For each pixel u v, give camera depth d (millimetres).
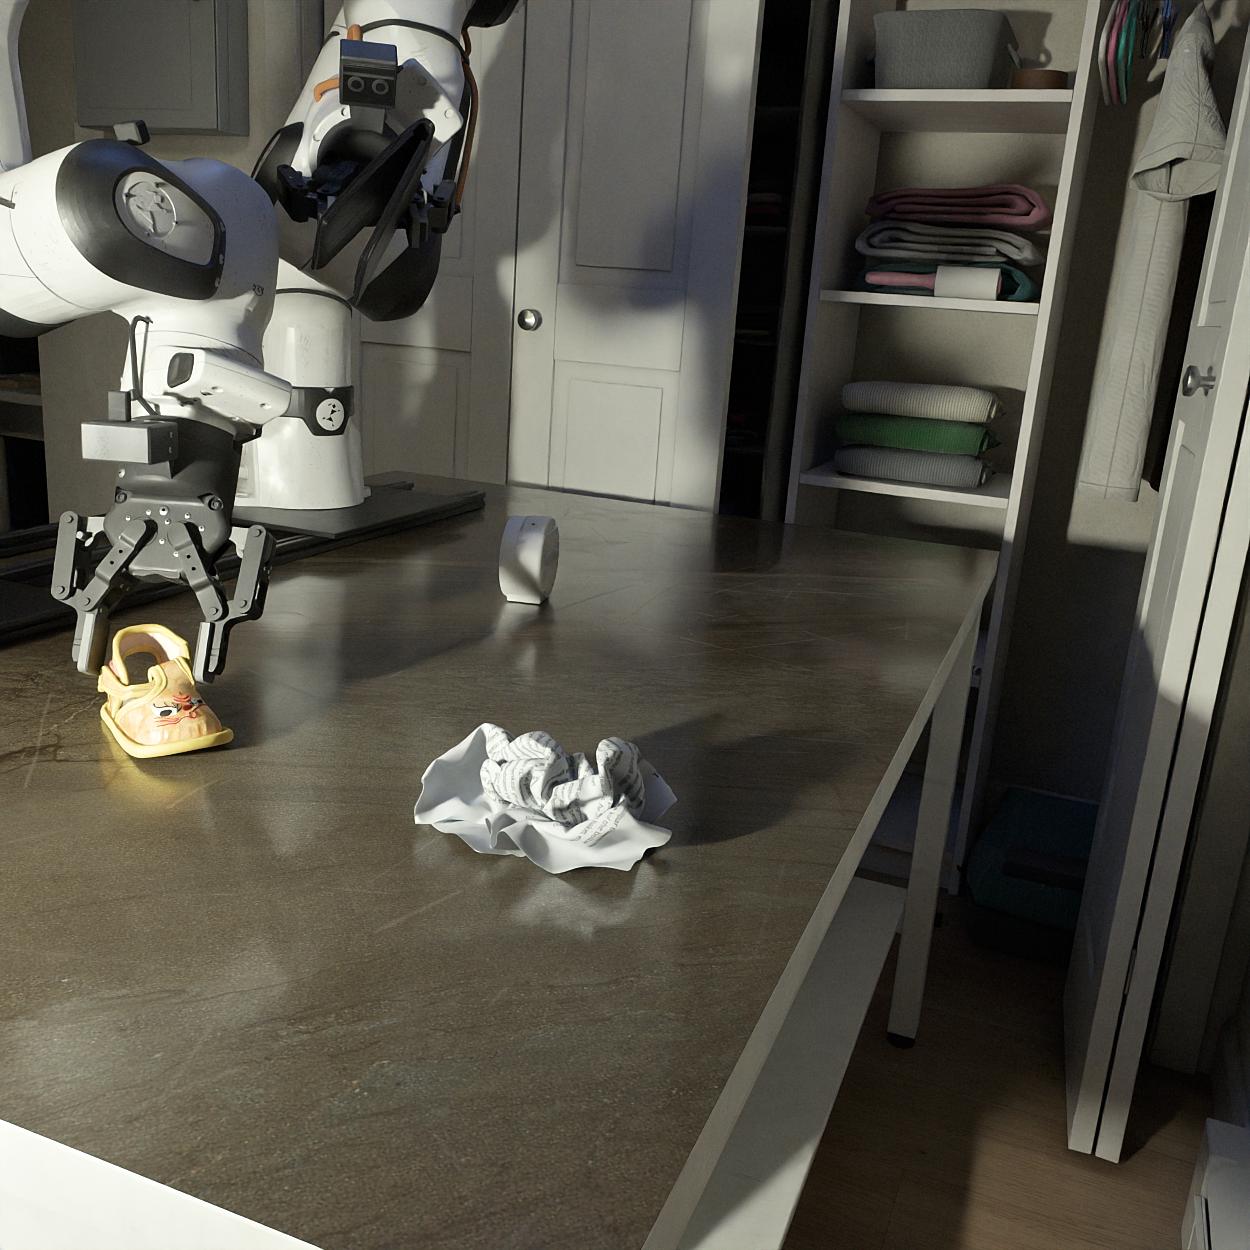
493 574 1266
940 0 2225
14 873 592
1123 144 2161
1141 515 2285
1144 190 1662
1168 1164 1541
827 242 2062
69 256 715
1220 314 1403
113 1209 412
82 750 744
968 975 1947
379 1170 413
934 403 2051
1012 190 2018
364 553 1320
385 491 1556
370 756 765
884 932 1599
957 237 2086
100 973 515
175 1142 419
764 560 1427
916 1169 1499
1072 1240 1402
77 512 2353
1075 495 2323
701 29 1737
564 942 564
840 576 1370
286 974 523
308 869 616
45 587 1099
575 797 637
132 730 746
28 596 972
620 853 650
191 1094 444
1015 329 2299
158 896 580
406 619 1077
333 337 1381
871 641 1111
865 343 2414
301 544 1269
